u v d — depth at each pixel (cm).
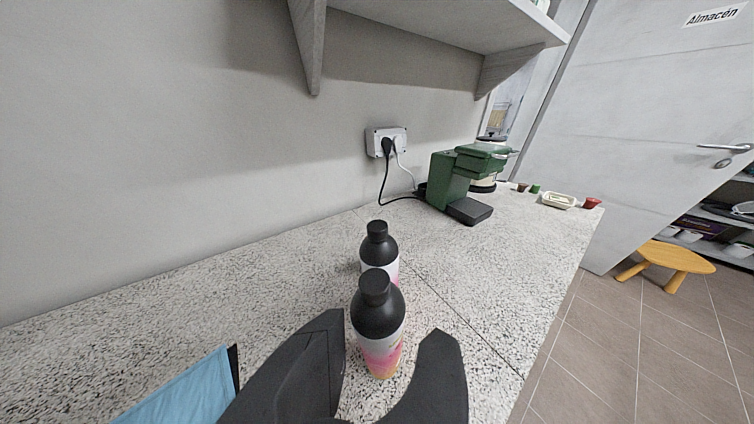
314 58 30.1
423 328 27.8
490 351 25.2
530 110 138.4
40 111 22.3
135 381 22.6
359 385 22.1
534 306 30.8
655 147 97.8
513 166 161.4
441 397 6.5
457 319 29.0
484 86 68.7
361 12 35.5
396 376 22.9
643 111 96.7
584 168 123.0
